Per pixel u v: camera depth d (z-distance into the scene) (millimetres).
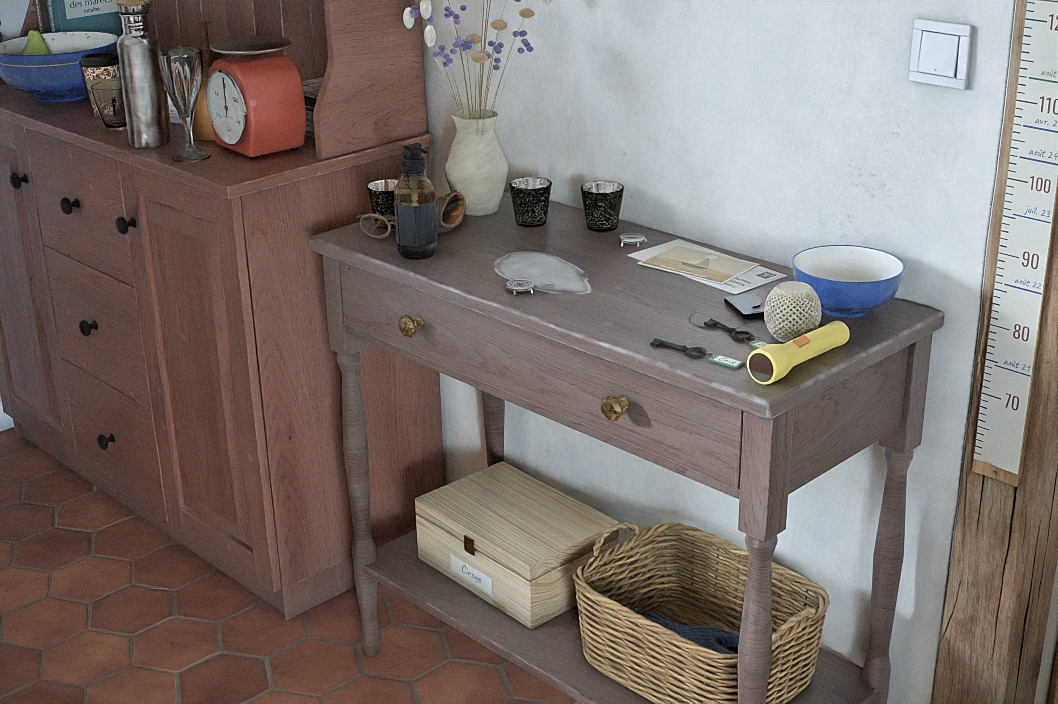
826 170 1983
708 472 1772
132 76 2457
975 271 1859
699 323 1868
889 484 1985
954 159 1833
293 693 2448
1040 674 2123
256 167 2382
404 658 2538
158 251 2545
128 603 2714
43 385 3119
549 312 1914
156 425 2760
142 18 2438
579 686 2132
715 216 2155
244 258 2360
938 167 1853
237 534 2663
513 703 2413
